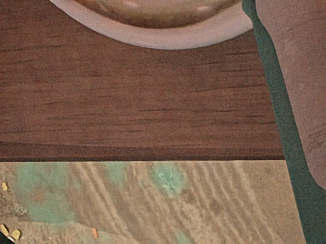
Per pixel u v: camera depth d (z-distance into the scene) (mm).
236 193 1207
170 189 1262
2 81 271
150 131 250
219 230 1248
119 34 212
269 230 1205
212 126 239
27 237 1462
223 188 1214
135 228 1327
